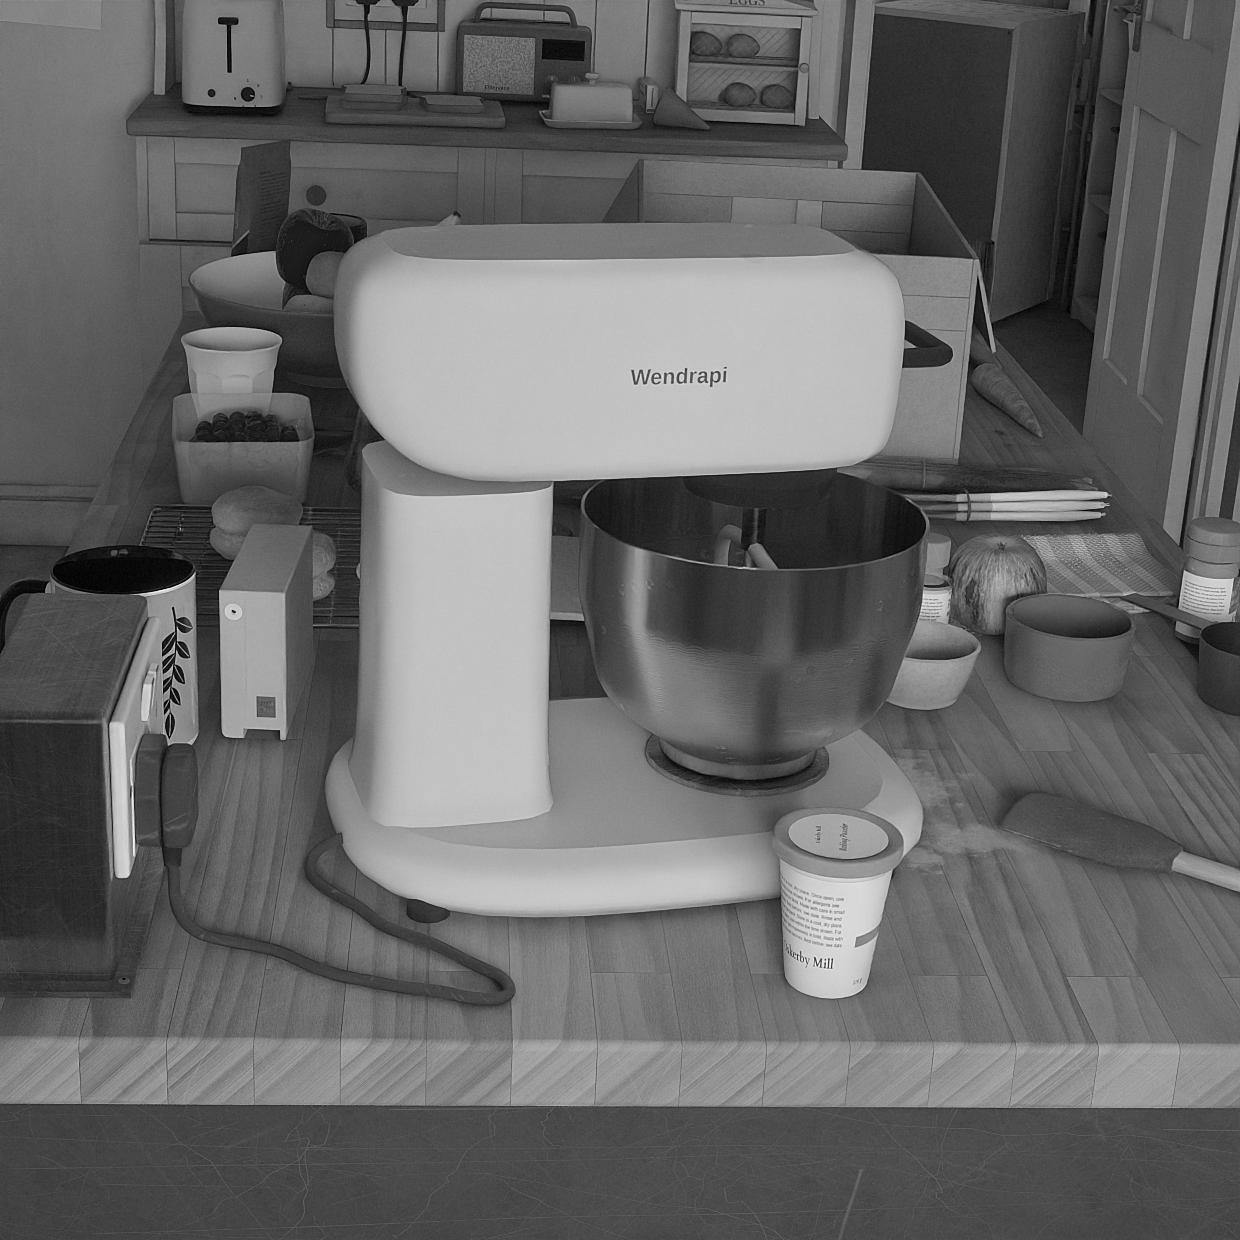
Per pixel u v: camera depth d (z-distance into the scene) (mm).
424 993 1151
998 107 6296
